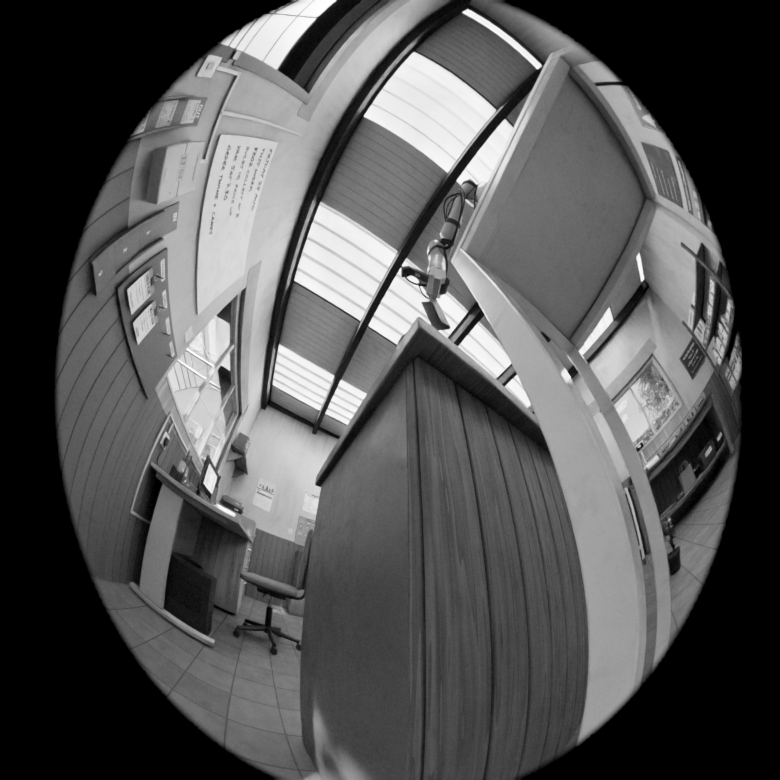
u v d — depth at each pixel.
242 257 1.074
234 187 0.601
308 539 1.291
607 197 0.154
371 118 1.224
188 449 1.074
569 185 0.173
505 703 0.079
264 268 1.554
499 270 0.290
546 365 0.106
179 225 0.389
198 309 0.807
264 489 2.887
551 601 0.211
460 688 0.090
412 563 0.178
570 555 0.331
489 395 0.415
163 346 0.569
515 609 0.173
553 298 0.307
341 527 0.382
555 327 0.319
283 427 3.697
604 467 0.059
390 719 0.080
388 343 2.971
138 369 0.403
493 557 0.205
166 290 0.471
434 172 1.601
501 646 0.133
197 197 0.406
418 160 1.515
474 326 2.519
